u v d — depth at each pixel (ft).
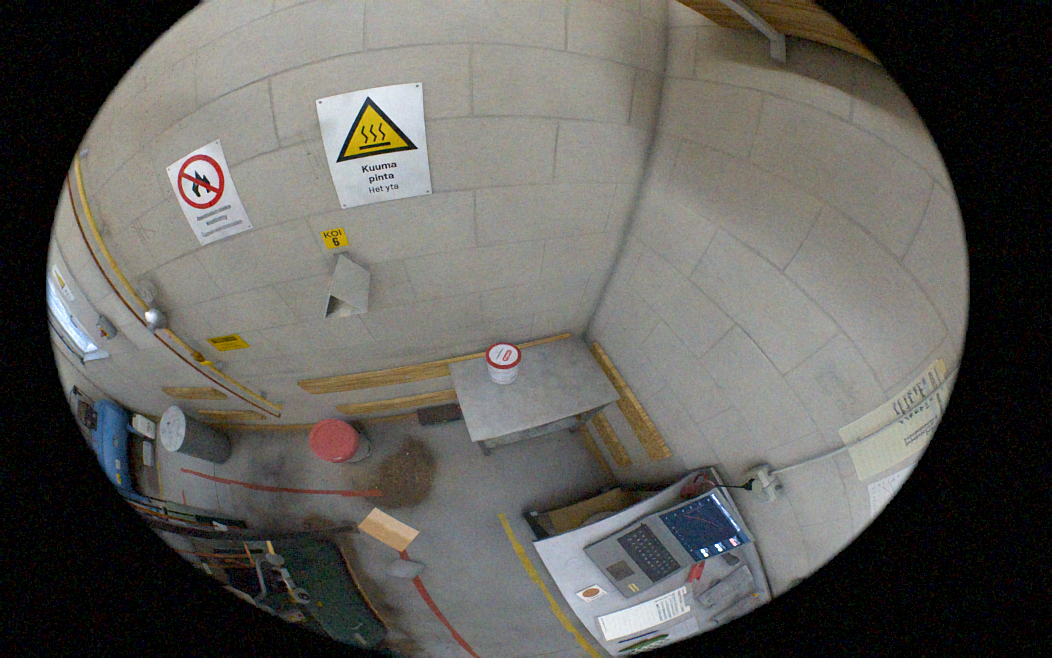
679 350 2.436
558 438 4.894
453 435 4.906
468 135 1.665
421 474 4.122
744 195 1.414
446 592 1.761
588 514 3.020
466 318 3.211
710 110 1.323
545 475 4.218
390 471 4.086
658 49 1.255
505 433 2.869
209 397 2.788
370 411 4.463
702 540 1.051
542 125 1.735
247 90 0.784
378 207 1.881
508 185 2.076
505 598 1.703
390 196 1.840
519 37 1.121
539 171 2.048
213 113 0.754
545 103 1.593
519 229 2.452
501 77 1.365
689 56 1.131
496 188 2.069
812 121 0.636
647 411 3.050
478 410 3.111
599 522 1.653
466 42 1.090
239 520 1.730
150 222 0.940
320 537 2.359
